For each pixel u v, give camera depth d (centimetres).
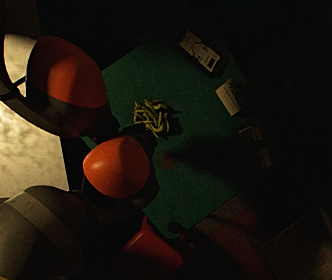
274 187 190.4
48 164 101.4
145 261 134.8
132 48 111.6
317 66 93.4
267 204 192.6
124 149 54.1
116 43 143.2
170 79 91.6
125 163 53.4
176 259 138.4
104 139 70.1
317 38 85.8
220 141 101.8
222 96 95.4
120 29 106.5
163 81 91.2
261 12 102.4
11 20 87.5
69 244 49.9
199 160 101.7
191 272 191.7
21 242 44.0
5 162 97.7
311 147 130.3
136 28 107.0
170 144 97.4
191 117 96.7
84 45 139.8
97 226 53.2
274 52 110.4
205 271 194.4
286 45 101.1
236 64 95.8
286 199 195.5
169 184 101.2
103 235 157.0
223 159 101.3
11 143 96.6
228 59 94.6
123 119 91.2
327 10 76.3
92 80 49.8
